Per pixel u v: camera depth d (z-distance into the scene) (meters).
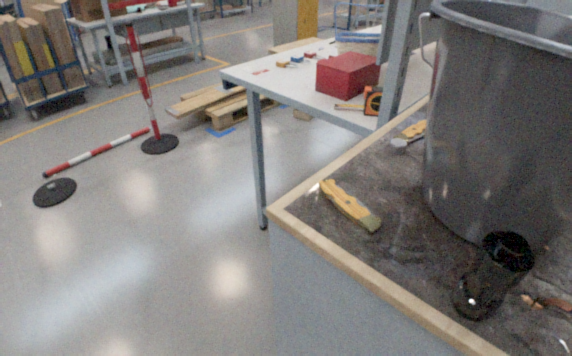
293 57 1.249
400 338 0.379
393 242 0.405
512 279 0.256
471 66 0.283
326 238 0.411
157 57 3.686
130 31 1.860
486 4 0.410
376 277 0.363
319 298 0.479
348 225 0.428
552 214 0.304
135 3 3.134
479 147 0.309
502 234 0.272
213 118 2.569
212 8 6.688
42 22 2.639
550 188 0.282
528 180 0.288
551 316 0.313
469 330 0.308
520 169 0.287
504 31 0.230
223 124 2.586
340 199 0.452
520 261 0.254
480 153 0.311
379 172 0.528
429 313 0.326
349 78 0.908
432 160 0.395
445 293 0.344
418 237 0.412
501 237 0.276
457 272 0.367
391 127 0.660
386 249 0.396
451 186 0.370
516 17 0.416
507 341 0.294
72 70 2.829
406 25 0.632
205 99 2.643
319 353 0.589
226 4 6.902
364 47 1.134
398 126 0.662
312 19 4.083
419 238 0.411
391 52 0.684
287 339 0.679
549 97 0.235
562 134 0.245
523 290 0.343
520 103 0.255
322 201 0.467
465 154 0.329
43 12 2.440
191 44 4.082
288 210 0.450
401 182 0.507
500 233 0.281
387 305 0.367
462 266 0.374
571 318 0.308
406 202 0.468
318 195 0.478
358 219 0.421
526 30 0.424
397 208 0.457
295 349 0.675
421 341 0.353
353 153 0.577
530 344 0.287
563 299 0.329
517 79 0.247
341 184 0.501
